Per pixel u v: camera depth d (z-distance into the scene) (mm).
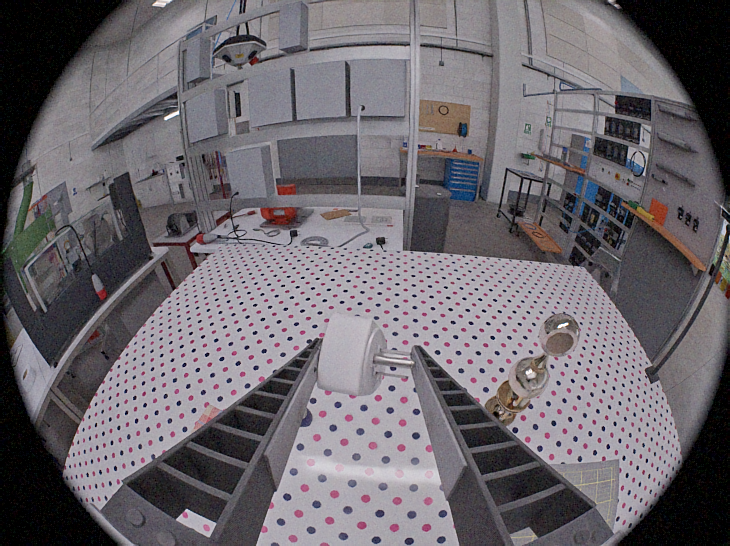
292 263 838
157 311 608
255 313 628
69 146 2275
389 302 671
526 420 362
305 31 661
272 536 201
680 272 618
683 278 586
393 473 313
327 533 220
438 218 2023
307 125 943
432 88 3667
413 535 216
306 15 613
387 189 4727
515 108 3204
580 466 239
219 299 672
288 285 734
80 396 719
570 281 739
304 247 934
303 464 322
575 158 3552
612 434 263
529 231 2662
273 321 606
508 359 493
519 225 2961
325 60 761
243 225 1426
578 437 295
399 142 4398
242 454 50
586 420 320
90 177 3585
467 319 610
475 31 2746
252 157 971
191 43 596
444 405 73
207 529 177
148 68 3143
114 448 224
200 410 377
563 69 2641
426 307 652
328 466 322
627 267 1213
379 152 4568
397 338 565
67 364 440
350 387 105
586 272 790
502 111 3301
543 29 2216
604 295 658
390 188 4796
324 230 1317
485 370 476
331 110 831
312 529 224
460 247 2735
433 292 705
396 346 545
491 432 60
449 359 509
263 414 61
